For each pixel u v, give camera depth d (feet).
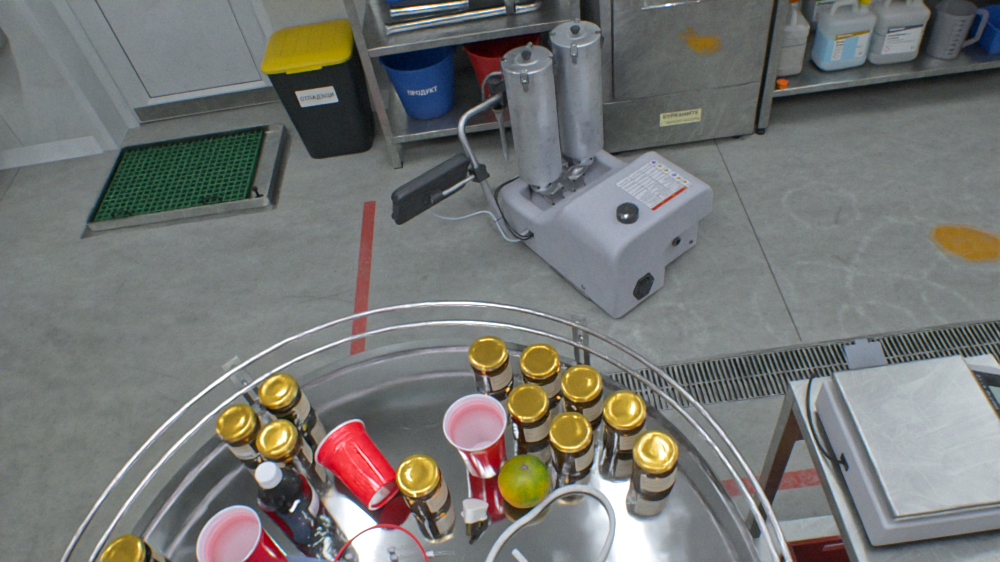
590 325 7.773
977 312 7.279
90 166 10.946
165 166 10.542
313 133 9.950
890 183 8.650
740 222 8.517
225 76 11.104
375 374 4.233
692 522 3.427
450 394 4.078
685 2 7.711
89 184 10.634
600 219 7.159
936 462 3.117
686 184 7.324
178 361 8.130
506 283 8.320
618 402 3.591
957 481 3.049
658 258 7.492
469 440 3.787
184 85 11.161
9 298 9.181
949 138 9.056
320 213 9.538
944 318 7.282
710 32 8.154
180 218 9.805
